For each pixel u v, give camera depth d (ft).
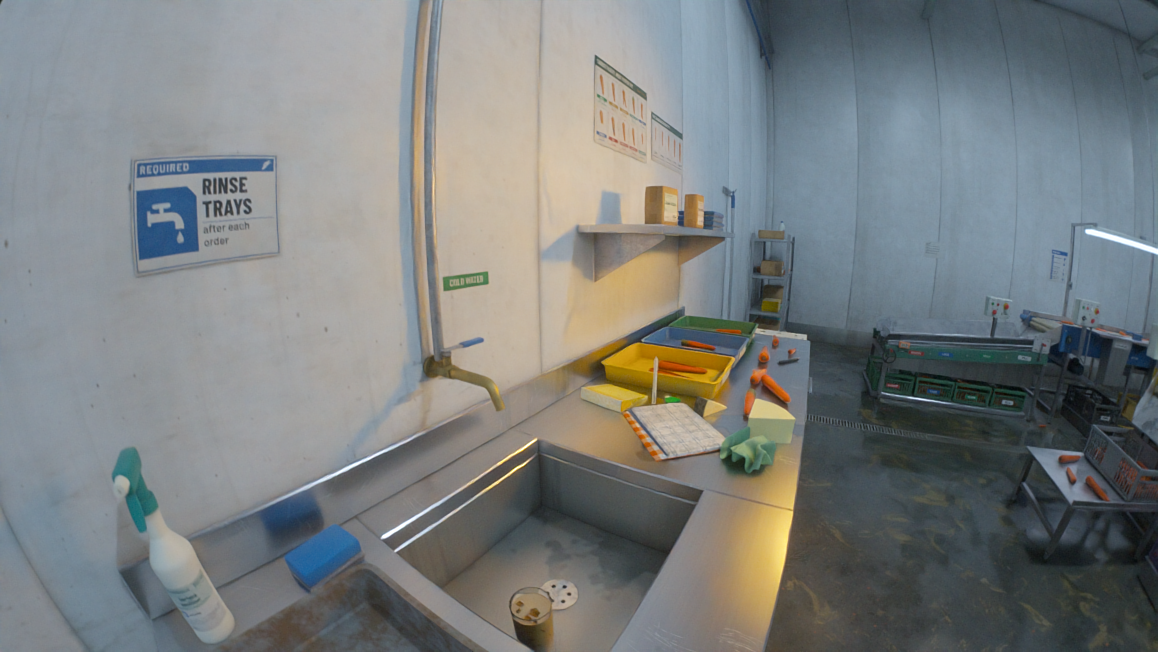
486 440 2.936
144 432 1.007
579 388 4.066
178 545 0.895
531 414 3.406
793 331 17.294
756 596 1.521
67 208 0.611
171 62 0.851
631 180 4.673
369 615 1.325
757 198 14.200
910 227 13.668
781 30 14.327
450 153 2.367
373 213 1.977
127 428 0.934
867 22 12.227
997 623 2.762
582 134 3.638
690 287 7.342
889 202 13.932
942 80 11.261
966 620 3.046
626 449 2.886
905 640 3.142
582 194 3.786
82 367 0.747
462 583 2.289
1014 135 10.046
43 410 0.557
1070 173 8.765
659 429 3.098
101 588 0.652
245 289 1.423
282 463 1.635
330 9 1.425
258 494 1.507
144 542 0.930
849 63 13.258
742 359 5.023
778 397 3.782
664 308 6.212
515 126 2.839
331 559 1.501
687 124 6.281
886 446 7.718
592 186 3.925
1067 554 3.128
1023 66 8.759
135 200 0.892
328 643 1.130
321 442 1.839
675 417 3.305
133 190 0.873
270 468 1.574
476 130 2.517
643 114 4.733
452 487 2.355
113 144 0.738
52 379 0.609
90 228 0.729
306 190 1.614
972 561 3.960
